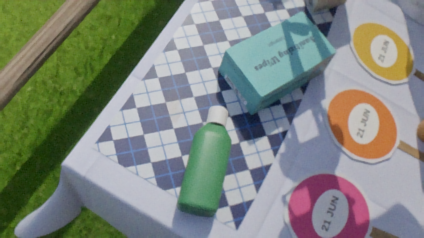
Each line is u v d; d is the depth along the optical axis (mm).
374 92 759
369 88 765
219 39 844
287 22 787
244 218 643
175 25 867
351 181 657
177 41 844
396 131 702
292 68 729
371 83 771
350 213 623
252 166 693
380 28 844
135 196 675
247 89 733
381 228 603
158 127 743
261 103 727
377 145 690
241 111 753
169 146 722
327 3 865
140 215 669
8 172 1453
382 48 813
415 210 612
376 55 804
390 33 835
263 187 671
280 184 671
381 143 692
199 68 808
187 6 894
